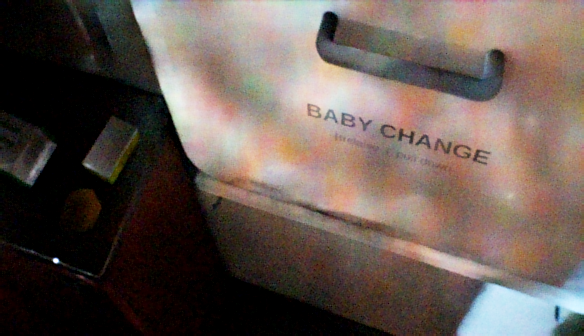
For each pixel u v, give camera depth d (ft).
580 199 2.201
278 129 2.572
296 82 2.260
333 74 2.143
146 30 2.367
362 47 1.977
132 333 4.026
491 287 3.917
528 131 2.010
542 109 1.905
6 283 4.410
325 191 2.862
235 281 5.792
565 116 1.892
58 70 3.608
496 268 2.896
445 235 2.780
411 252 3.270
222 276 5.609
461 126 2.116
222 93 2.505
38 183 3.386
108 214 3.256
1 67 3.832
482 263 2.905
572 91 1.799
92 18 3.096
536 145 2.052
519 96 1.896
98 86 3.566
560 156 2.052
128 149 3.392
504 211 2.444
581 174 2.087
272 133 2.616
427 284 4.244
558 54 1.716
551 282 2.795
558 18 1.652
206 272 5.069
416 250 3.249
